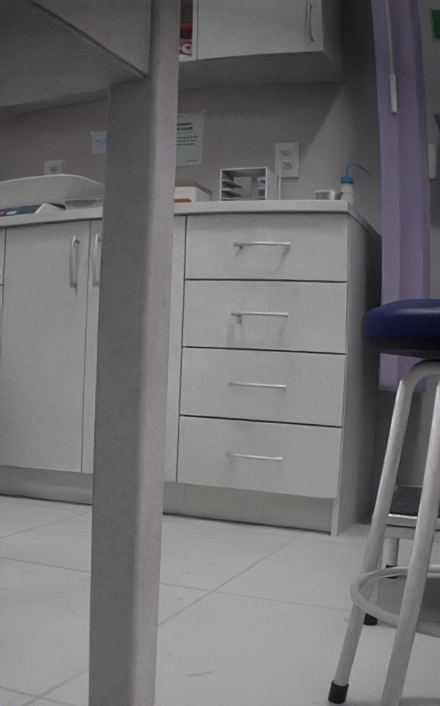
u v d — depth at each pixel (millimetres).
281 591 1555
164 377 361
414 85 1920
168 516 2310
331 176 2450
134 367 346
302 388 2069
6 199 2535
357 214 2040
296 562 1800
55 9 251
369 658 1183
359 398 2216
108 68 309
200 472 2222
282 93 2468
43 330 2373
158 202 337
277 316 2070
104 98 2734
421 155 2022
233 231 2085
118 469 356
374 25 1902
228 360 2144
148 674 380
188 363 2194
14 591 1488
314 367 2047
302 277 2025
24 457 2458
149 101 325
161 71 324
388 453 928
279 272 2049
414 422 2459
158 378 356
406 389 902
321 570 1732
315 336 2034
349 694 1043
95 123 2777
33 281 2366
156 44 320
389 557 1671
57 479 2493
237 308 2113
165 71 328
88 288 2291
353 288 2044
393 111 1909
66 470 2401
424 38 2219
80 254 2288
